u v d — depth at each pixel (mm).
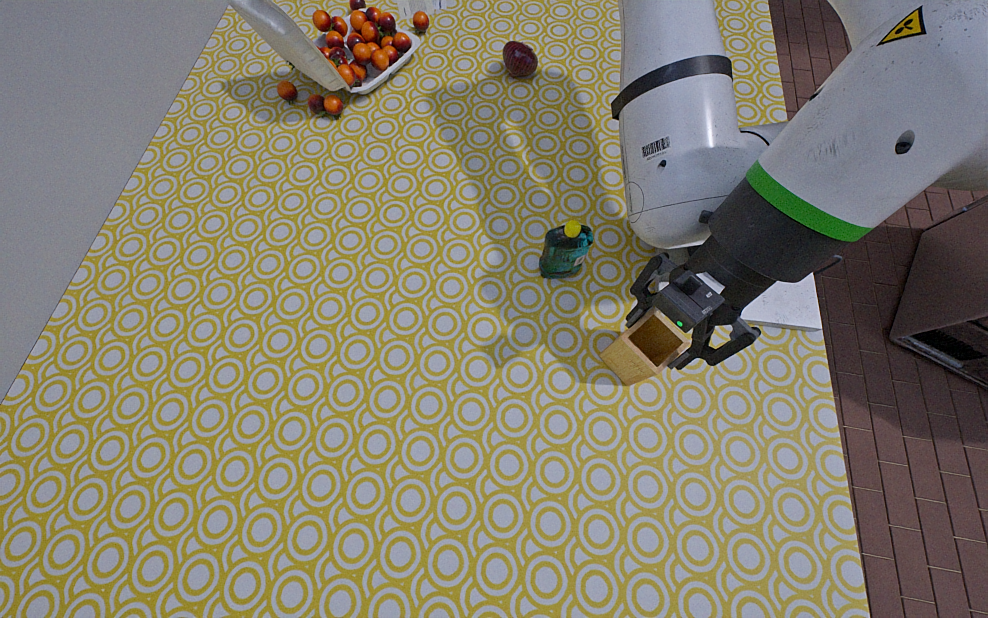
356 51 737
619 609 473
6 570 501
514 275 634
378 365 586
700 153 382
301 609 479
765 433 541
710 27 383
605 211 674
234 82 802
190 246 666
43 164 590
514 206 681
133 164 724
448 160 720
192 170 724
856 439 1344
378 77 752
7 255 562
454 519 511
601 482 523
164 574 495
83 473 540
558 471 529
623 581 483
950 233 1439
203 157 734
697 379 569
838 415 1373
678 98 381
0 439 559
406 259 649
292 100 766
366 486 527
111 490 532
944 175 275
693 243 433
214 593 487
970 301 1209
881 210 269
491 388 570
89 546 508
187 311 623
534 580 485
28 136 569
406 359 588
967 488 1284
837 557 487
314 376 582
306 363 589
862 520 1257
